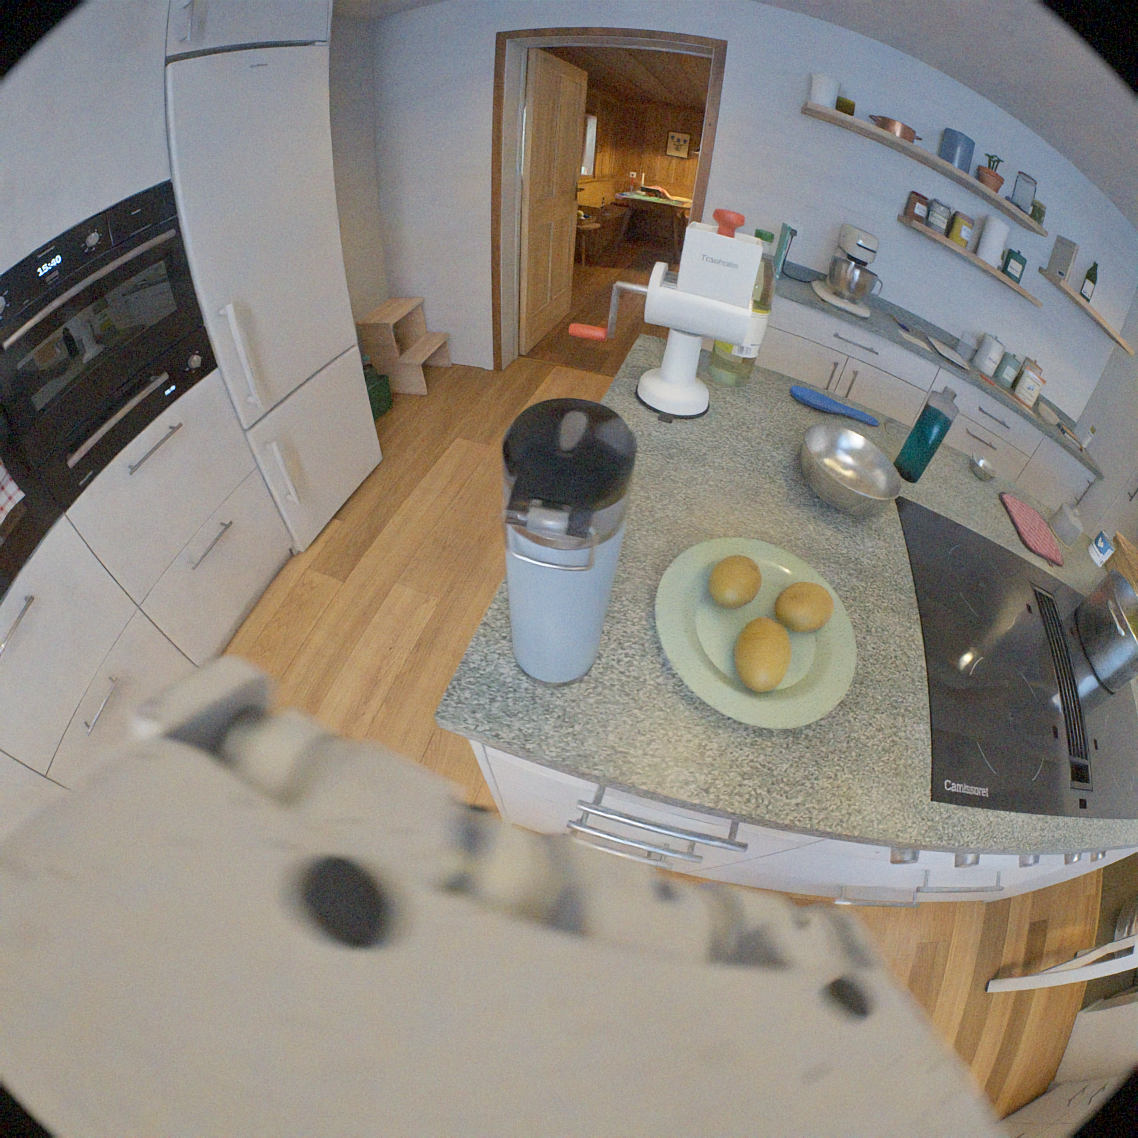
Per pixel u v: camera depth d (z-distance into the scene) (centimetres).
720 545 53.3
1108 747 35.1
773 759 39.8
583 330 70.5
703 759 39.9
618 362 271.8
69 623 69.1
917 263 129.3
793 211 139.1
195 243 68.3
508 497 26.9
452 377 251.4
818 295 141.5
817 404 80.6
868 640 48.4
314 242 107.0
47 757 60.0
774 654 40.9
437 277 218.5
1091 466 110.8
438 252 205.8
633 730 41.5
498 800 85.3
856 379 154.9
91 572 74.7
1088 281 71.1
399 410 229.2
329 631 148.7
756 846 58.1
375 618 153.1
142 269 58.8
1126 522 100.3
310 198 94.7
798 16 57.7
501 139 147.4
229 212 72.2
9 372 35.3
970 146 64.9
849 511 57.5
